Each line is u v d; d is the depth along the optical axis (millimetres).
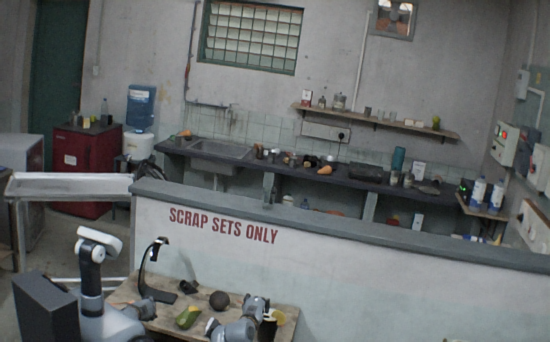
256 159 3887
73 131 3992
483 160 3955
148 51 4249
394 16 3742
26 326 1041
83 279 1142
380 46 3873
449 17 3695
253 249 1995
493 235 3309
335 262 1943
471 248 1868
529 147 2645
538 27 2845
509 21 3588
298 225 1908
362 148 4131
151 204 2029
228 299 1898
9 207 2992
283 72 4162
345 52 3940
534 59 2909
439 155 4020
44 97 4782
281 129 4207
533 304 1831
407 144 4049
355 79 3986
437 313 1922
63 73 4665
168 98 4334
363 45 3884
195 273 2079
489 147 3829
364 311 1979
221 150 4231
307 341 2069
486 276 1839
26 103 4775
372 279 1934
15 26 4403
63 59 4623
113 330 1142
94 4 4219
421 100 3928
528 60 2964
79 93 4688
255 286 2041
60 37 4565
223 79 4194
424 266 1878
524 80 2937
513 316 1862
